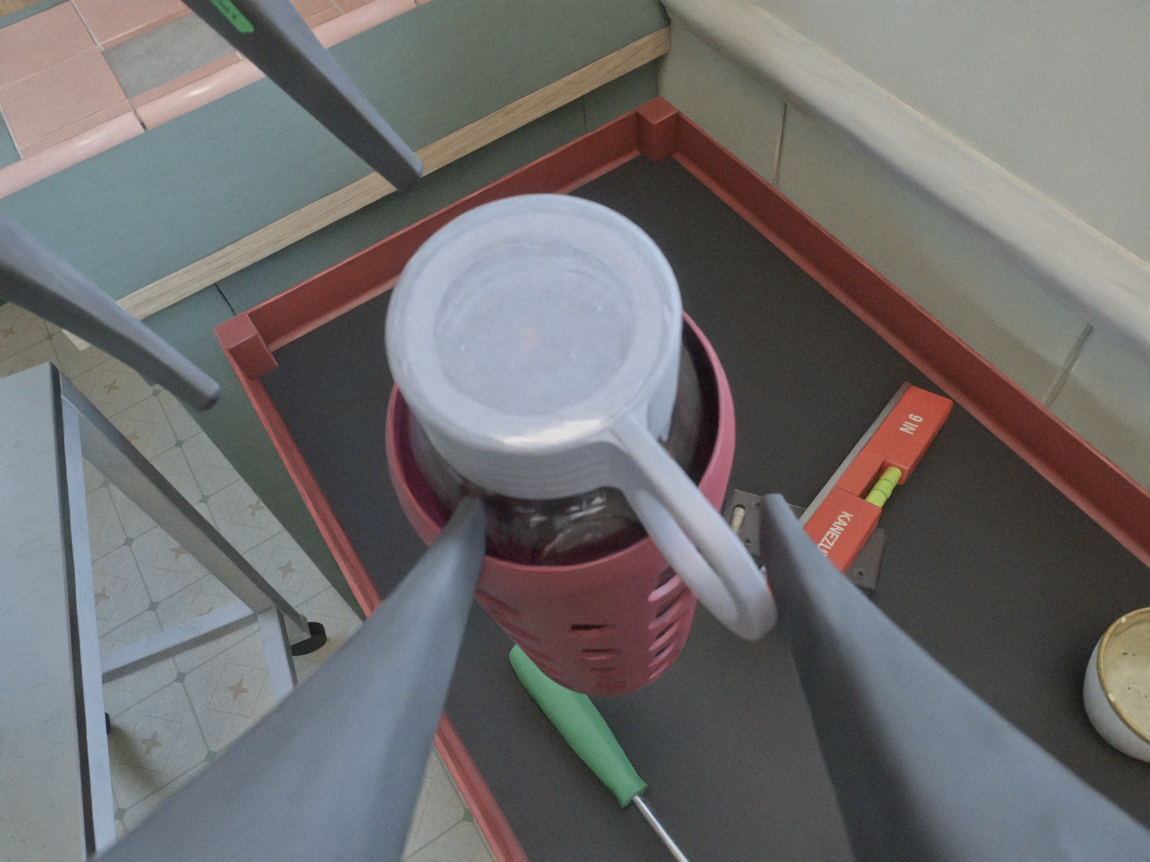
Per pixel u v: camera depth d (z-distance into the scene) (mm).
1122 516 561
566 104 848
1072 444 567
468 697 558
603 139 787
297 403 702
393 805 89
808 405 647
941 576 566
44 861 594
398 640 103
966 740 81
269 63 206
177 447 1734
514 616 190
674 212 770
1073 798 73
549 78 789
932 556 574
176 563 1591
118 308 165
